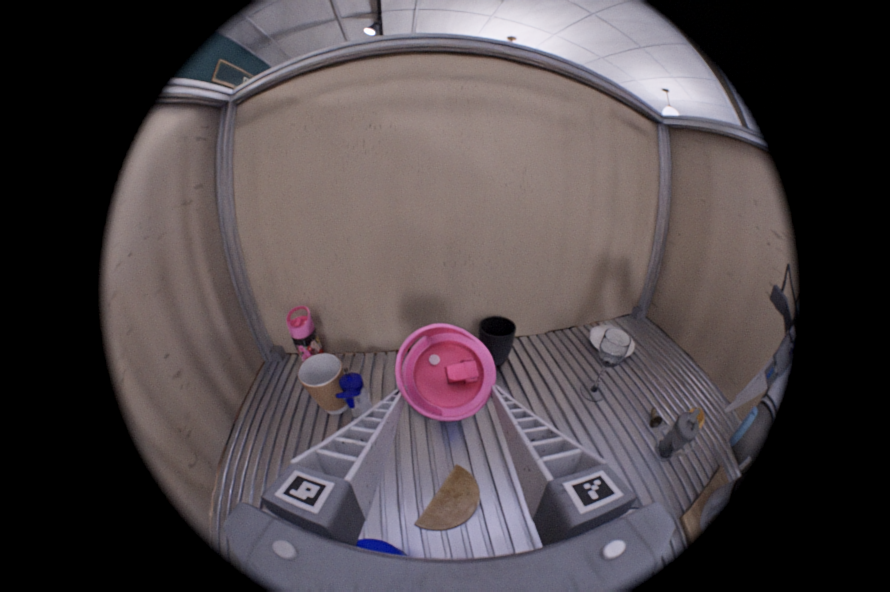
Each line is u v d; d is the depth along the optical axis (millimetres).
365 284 551
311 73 294
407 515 248
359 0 479
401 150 433
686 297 509
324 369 469
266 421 371
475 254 563
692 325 476
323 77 310
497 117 420
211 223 336
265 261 479
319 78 308
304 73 287
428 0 637
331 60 277
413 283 568
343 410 444
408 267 550
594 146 467
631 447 298
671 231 549
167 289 192
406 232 514
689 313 492
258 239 452
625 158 486
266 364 545
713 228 345
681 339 525
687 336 497
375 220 493
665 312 620
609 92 370
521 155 469
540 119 429
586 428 381
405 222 504
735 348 257
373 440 80
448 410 152
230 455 245
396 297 584
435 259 553
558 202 526
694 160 339
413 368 166
